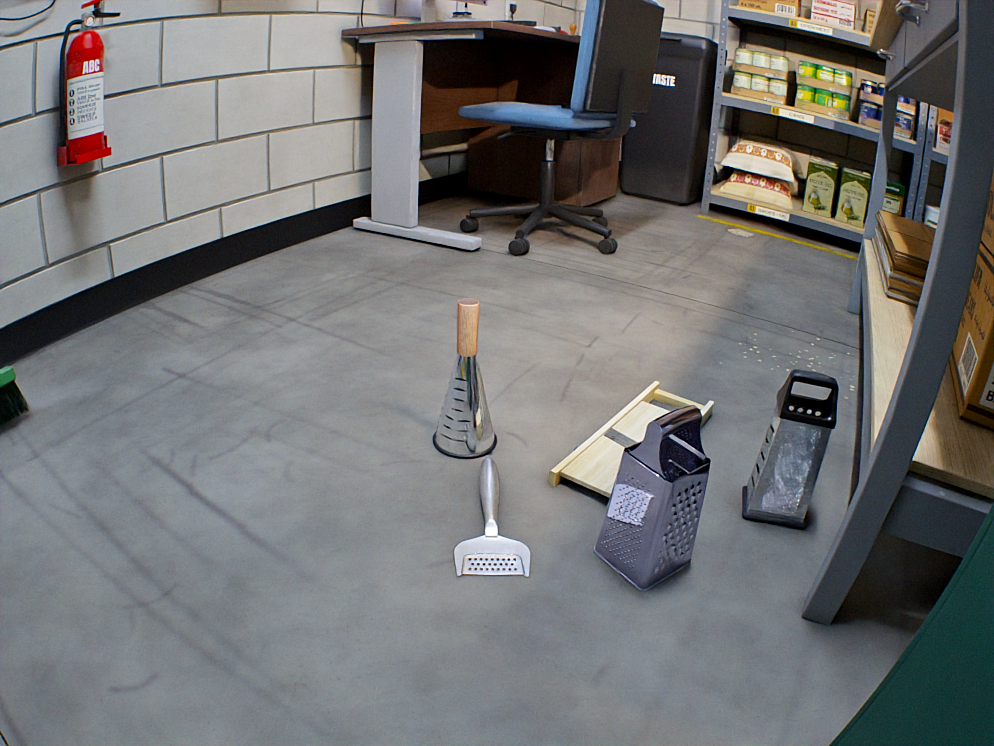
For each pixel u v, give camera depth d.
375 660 0.636
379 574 0.756
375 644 0.656
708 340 1.462
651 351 1.384
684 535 0.756
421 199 2.521
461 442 0.984
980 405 0.657
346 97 1.957
